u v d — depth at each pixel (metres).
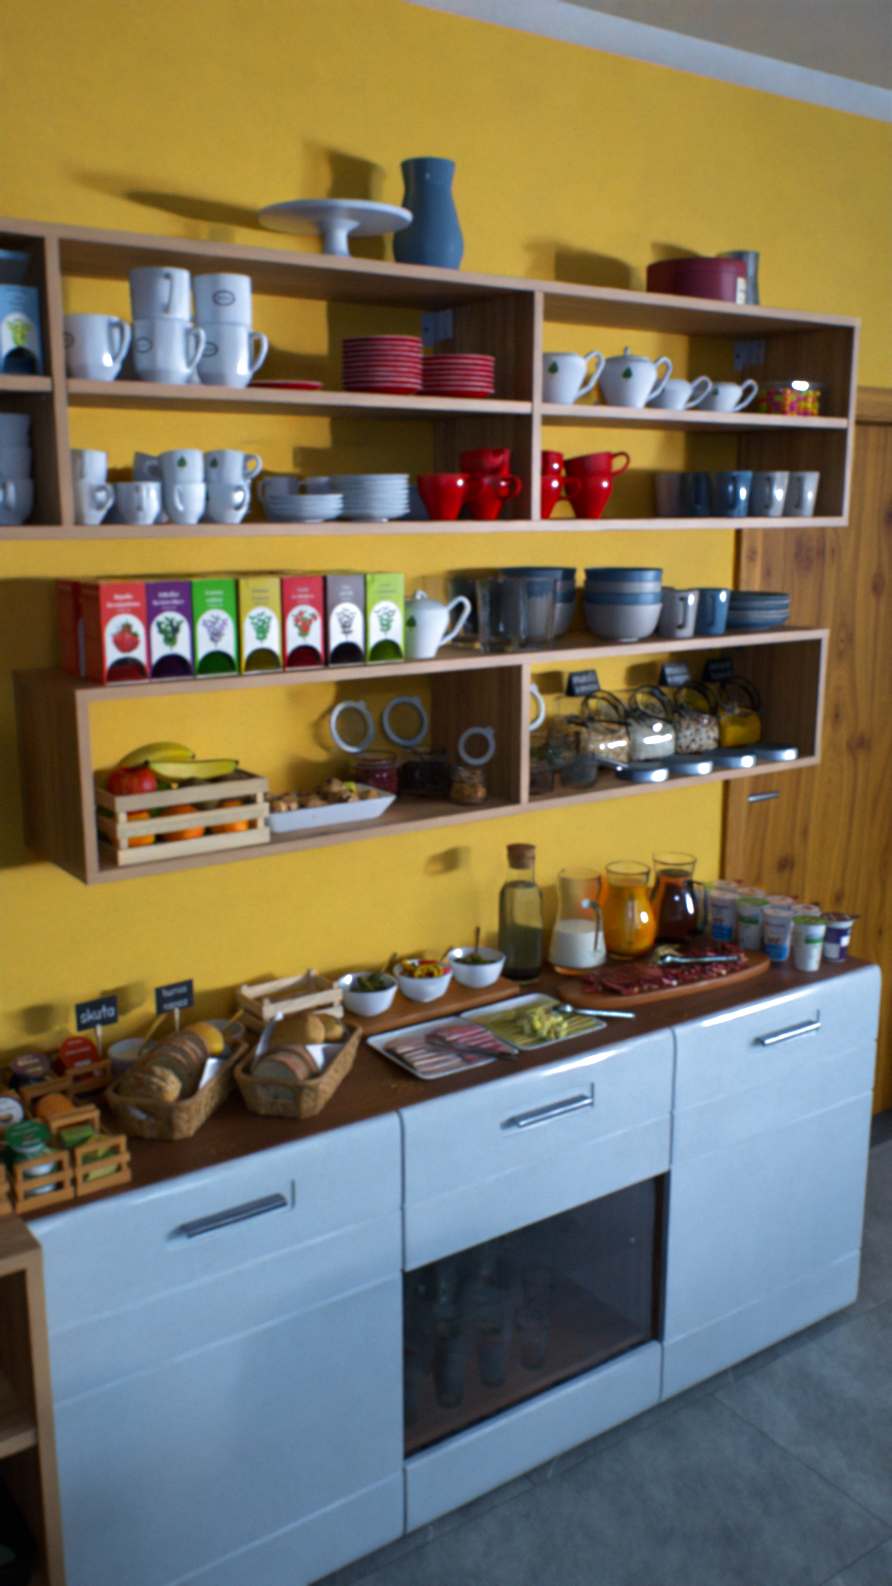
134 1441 1.936
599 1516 2.370
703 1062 2.506
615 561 2.803
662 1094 2.457
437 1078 2.241
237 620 2.057
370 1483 2.216
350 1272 2.110
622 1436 2.573
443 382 2.183
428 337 2.441
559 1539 2.318
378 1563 2.266
